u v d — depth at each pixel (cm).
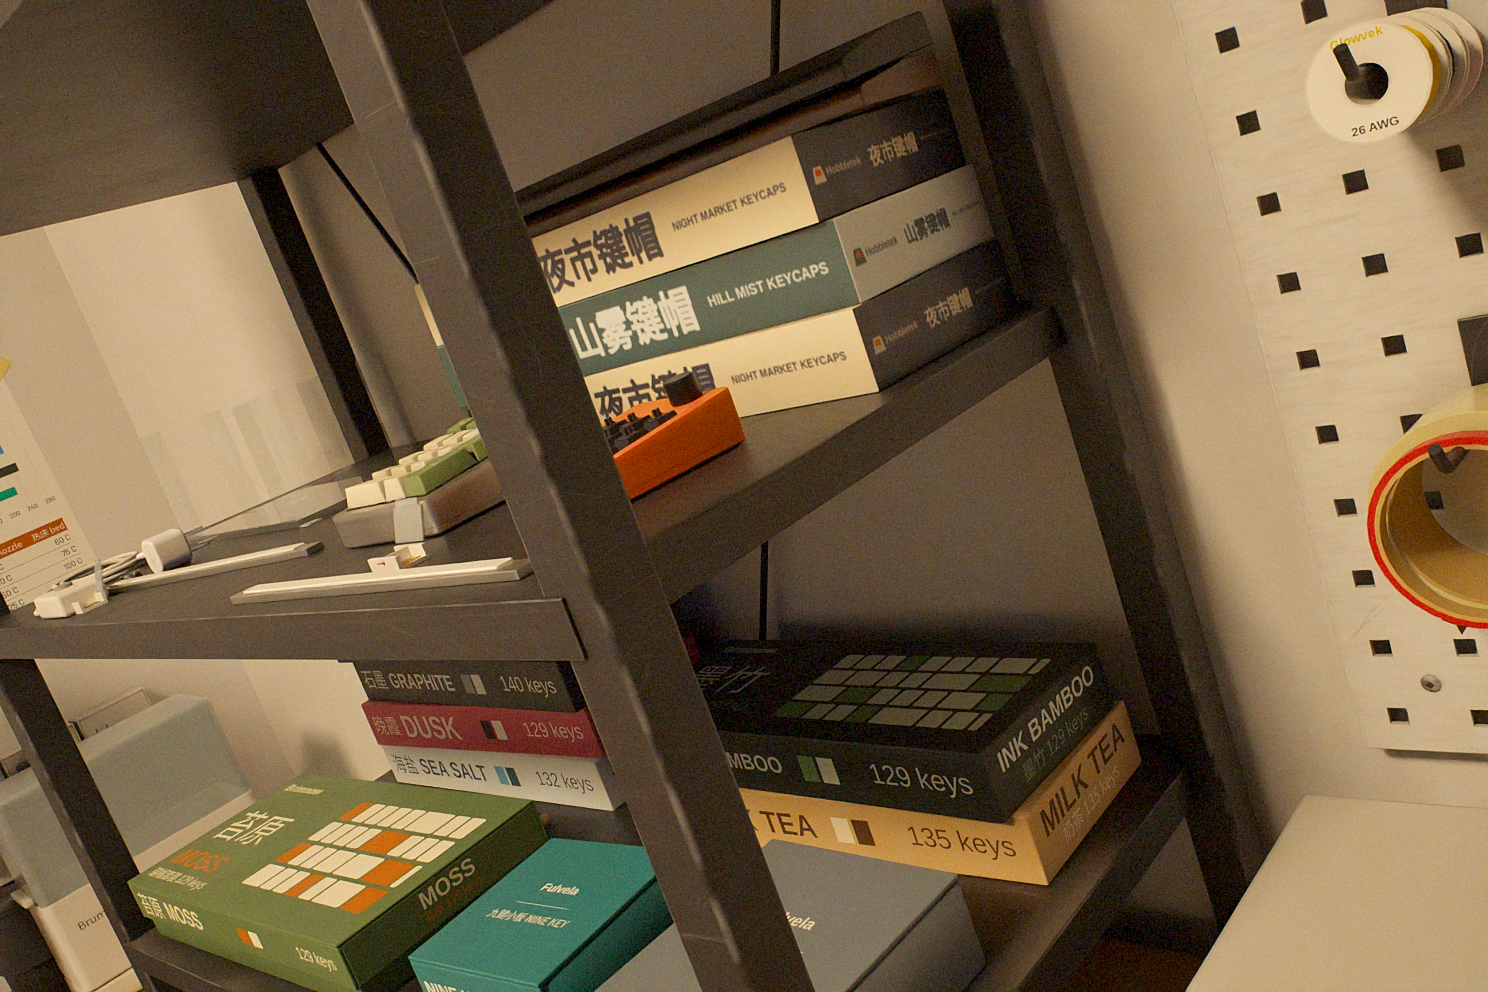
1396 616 64.8
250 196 115.7
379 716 111.9
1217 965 58.2
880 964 56.9
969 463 81.0
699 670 91.2
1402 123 48.1
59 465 158.1
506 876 77.4
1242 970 57.3
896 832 72.2
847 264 59.2
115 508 162.3
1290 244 61.2
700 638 105.7
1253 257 62.5
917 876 61.9
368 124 40.1
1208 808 73.6
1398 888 59.0
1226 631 73.8
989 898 67.1
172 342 148.3
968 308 65.5
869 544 89.3
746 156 60.0
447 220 39.4
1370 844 62.7
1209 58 60.3
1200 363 68.6
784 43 77.9
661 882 46.1
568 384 42.0
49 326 158.9
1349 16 55.9
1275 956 57.4
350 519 67.6
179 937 97.5
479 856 84.2
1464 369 58.3
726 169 61.1
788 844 69.3
